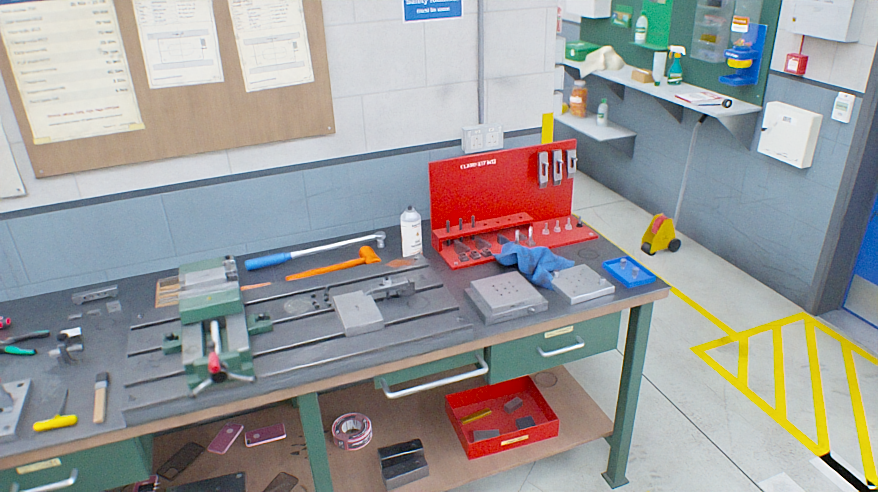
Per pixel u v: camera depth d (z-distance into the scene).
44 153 1.709
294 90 1.888
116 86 1.703
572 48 4.235
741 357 2.817
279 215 2.065
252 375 1.391
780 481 2.179
